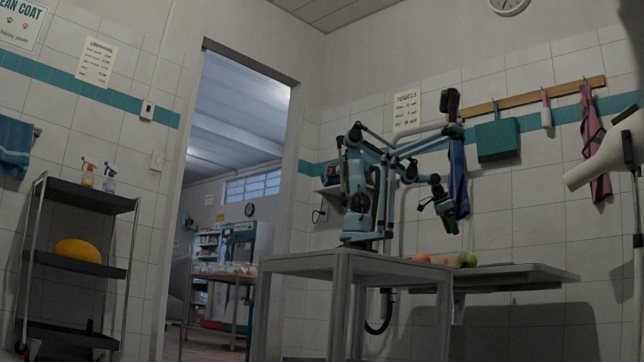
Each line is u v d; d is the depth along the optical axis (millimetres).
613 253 1992
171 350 3841
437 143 1577
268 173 8627
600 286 1997
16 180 2134
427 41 3170
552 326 2118
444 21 3104
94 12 2558
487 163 2627
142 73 2751
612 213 2043
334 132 3579
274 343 3182
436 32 3132
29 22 2243
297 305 3341
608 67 2204
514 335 2249
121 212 2324
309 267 1547
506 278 1757
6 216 2069
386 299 2553
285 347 3209
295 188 3502
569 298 2096
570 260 2146
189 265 3141
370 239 1656
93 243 2404
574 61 2360
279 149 7688
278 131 7201
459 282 1900
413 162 1838
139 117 2707
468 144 2746
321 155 3616
